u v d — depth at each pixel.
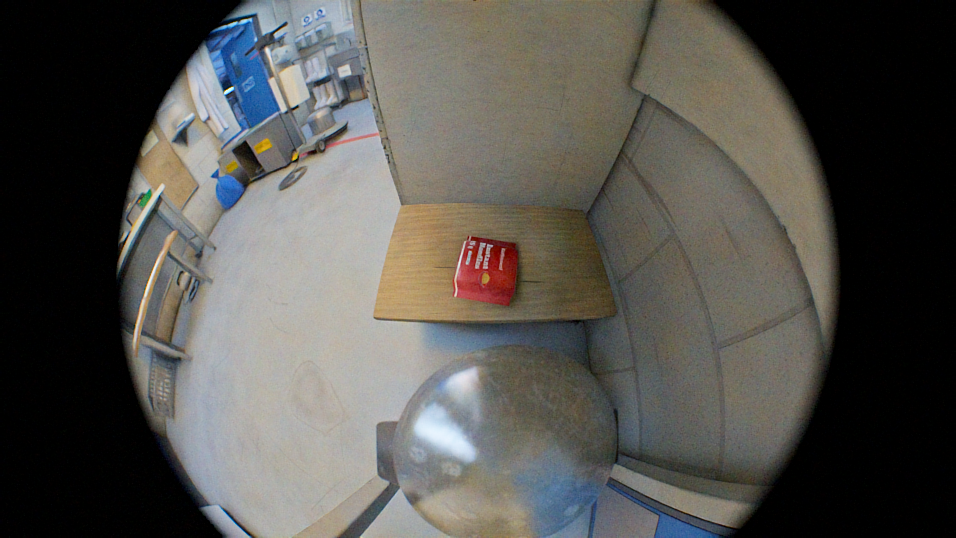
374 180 0.905
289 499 0.221
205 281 0.586
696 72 0.072
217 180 0.696
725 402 0.108
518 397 0.162
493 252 0.386
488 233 0.450
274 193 0.944
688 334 0.209
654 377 0.270
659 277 0.287
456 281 0.361
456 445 0.138
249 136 0.709
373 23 0.129
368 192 0.858
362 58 0.183
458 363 0.194
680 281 0.236
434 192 0.486
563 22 0.138
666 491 0.105
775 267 0.064
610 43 0.148
